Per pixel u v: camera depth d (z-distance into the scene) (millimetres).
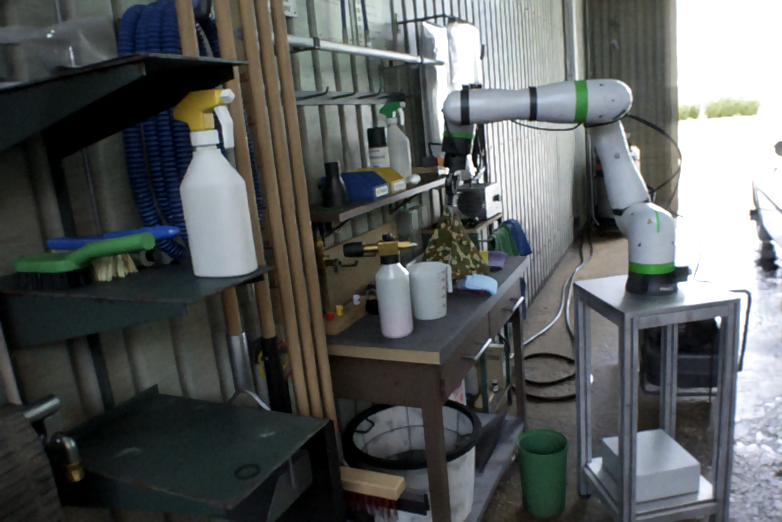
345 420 1887
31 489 702
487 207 2491
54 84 705
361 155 1988
